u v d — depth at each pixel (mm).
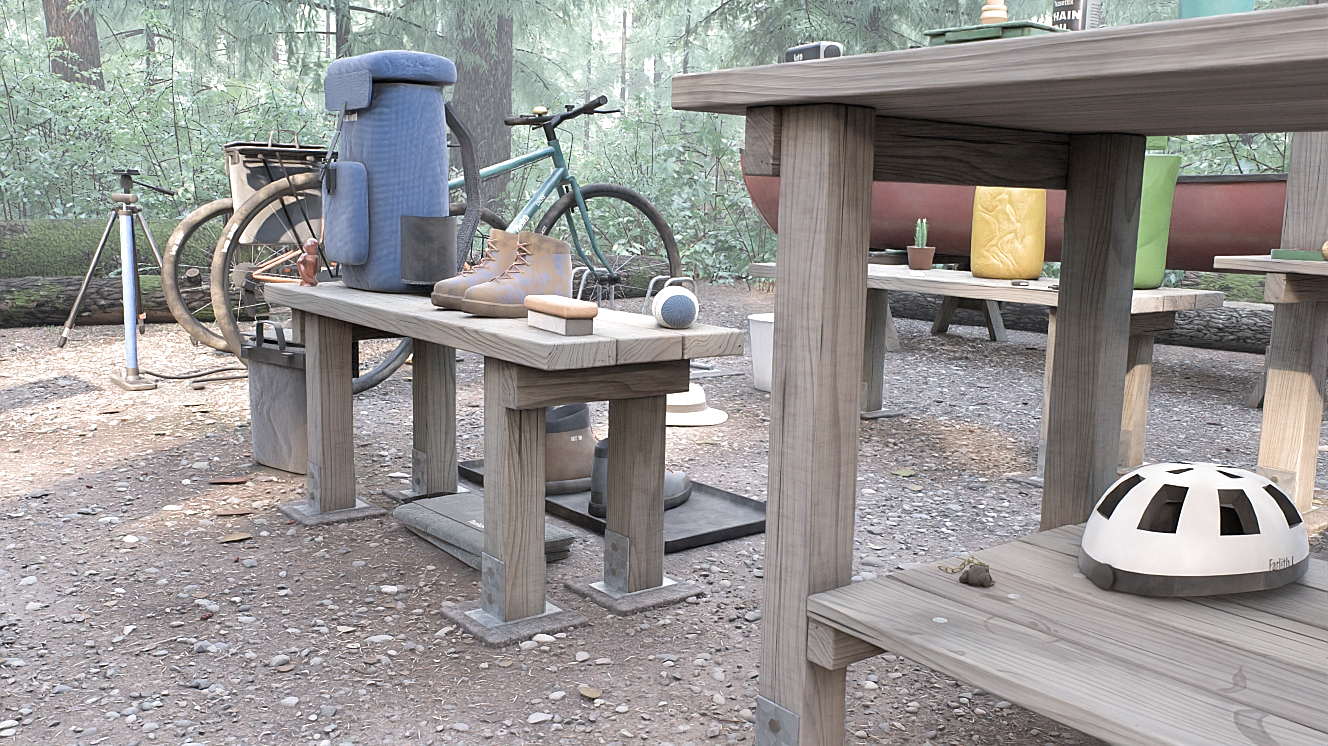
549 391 1660
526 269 1841
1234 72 810
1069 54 887
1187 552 1195
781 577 1232
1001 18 1192
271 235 3510
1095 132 1463
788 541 1219
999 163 1416
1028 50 915
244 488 2495
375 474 2656
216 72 16714
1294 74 812
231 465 2700
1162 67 829
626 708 1464
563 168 4032
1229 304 5518
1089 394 1503
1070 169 1501
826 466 1194
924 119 1327
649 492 1860
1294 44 757
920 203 4948
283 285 2326
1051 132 1490
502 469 1694
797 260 1177
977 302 5784
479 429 3193
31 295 5155
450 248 2141
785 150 1179
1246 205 3862
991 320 5621
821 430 1181
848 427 1206
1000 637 1089
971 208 4724
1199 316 5552
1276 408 2476
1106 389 1509
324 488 2280
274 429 2634
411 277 2147
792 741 1233
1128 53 849
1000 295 2762
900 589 1218
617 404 1848
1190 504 1213
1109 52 861
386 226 2169
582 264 7125
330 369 2253
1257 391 3848
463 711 1451
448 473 2448
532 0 10579
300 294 2209
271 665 1571
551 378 1659
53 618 1713
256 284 4469
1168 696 966
